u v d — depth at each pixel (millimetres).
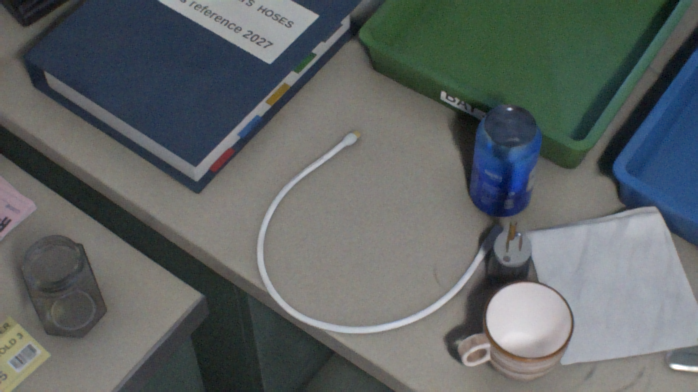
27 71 1366
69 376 1196
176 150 1226
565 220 1232
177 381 1360
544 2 1411
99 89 1277
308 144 1296
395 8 1340
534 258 1197
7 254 1284
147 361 1210
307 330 1190
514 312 1134
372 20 1321
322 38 1314
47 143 1304
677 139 1287
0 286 1260
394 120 1314
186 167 1256
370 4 1418
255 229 1232
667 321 1154
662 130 1266
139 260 1277
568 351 1135
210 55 1303
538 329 1140
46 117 1325
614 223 1213
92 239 1294
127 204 1270
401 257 1209
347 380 1652
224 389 1620
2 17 1418
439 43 1374
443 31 1385
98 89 1277
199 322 1271
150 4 1350
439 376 1130
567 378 1126
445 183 1263
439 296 1182
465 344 1073
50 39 1322
